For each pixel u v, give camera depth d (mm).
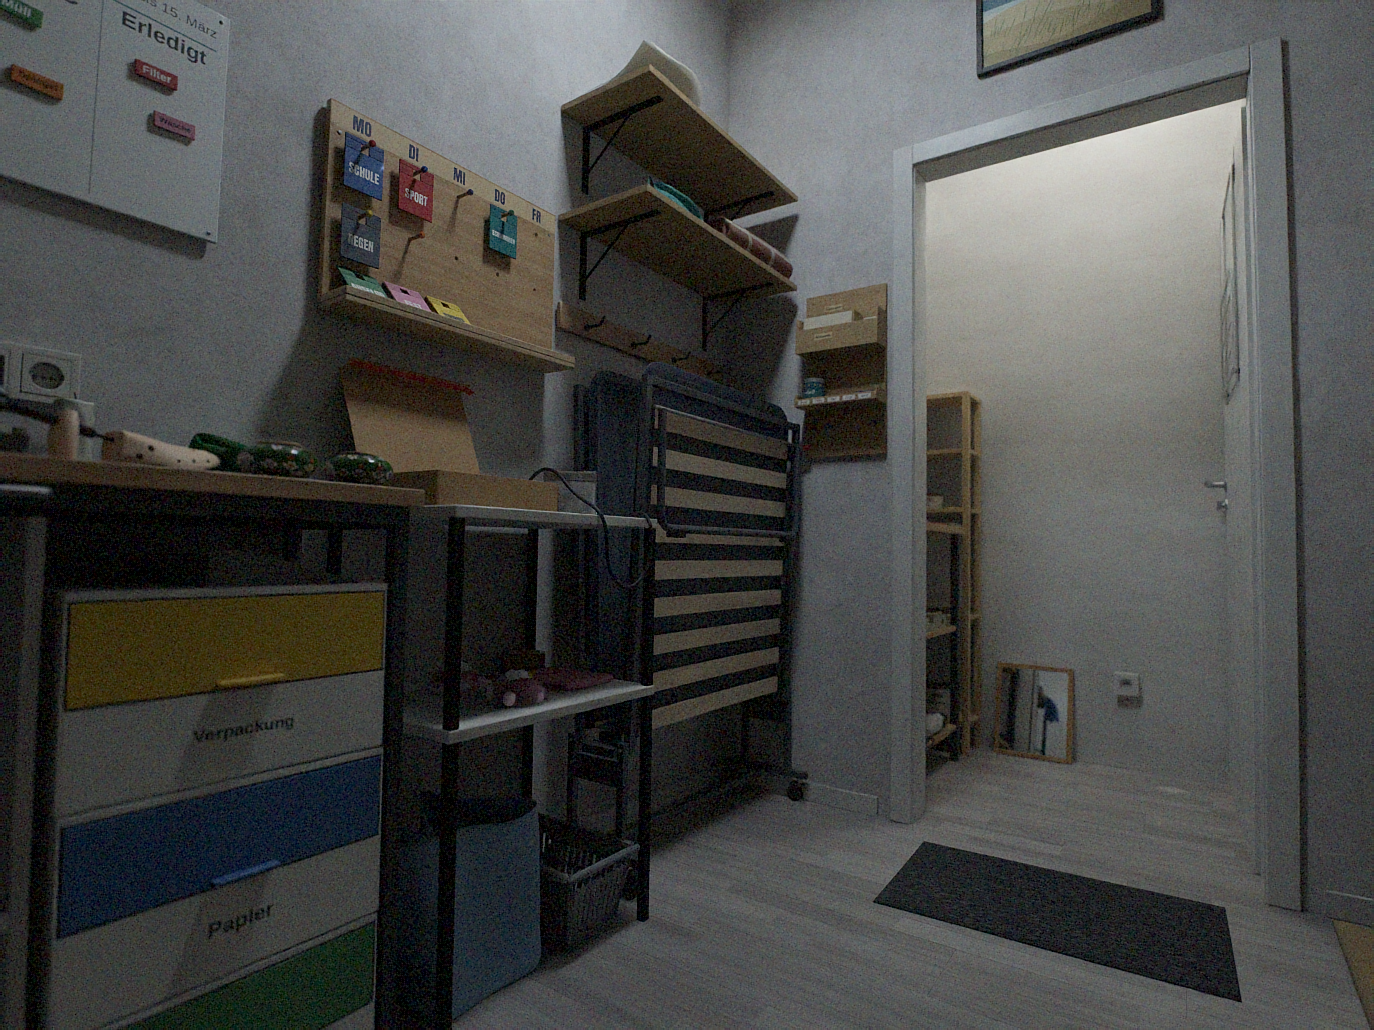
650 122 1975
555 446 1903
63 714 782
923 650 2231
